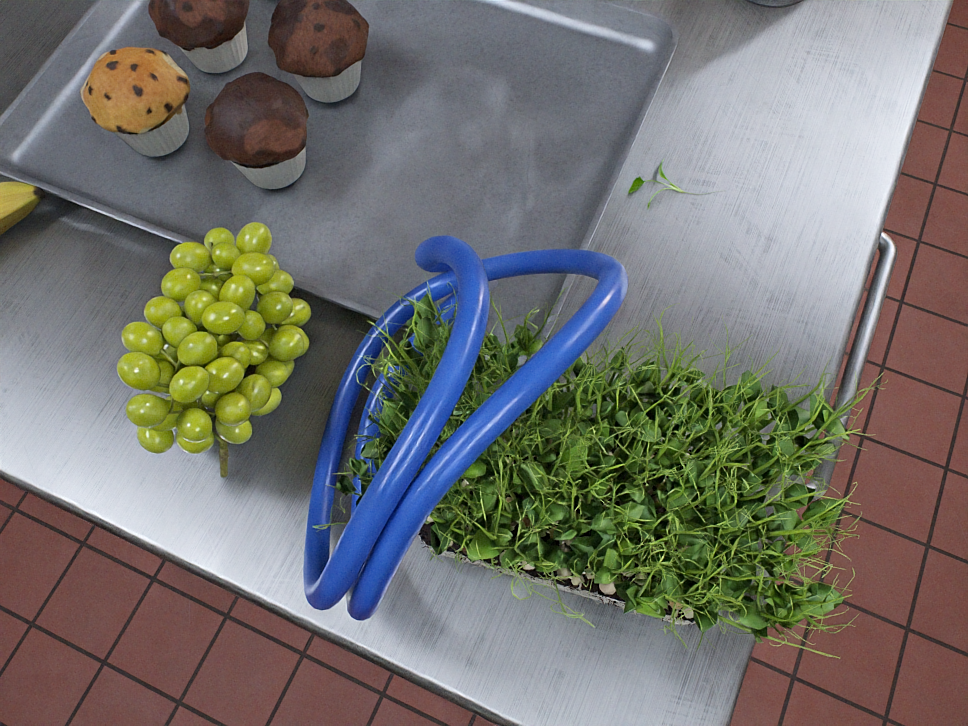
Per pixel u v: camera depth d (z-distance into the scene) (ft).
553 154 2.010
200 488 1.705
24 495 4.808
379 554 1.132
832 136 2.013
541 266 1.576
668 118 2.048
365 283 1.882
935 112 5.717
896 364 4.981
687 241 1.907
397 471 1.078
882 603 4.435
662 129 2.035
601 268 1.349
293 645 4.434
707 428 1.234
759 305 1.836
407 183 1.988
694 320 1.826
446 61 2.136
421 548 1.643
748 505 1.264
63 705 4.347
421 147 2.029
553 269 1.556
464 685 1.540
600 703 1.521
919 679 4.281
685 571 1.202
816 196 1.945
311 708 4.307
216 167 2.023
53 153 2.053
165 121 1.927
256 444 1.740
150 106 1.838
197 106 2.100
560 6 2.152
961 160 5.552
